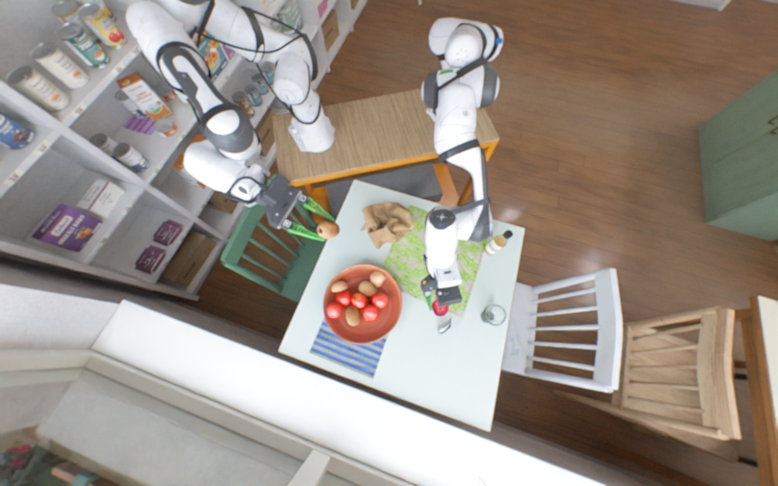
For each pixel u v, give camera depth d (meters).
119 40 1.022
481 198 0.743
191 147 0.648
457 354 0.948
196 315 1.463
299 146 1.218
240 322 1.713
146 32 0.616
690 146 2.171
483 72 0.750
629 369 1.191
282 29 1.902
